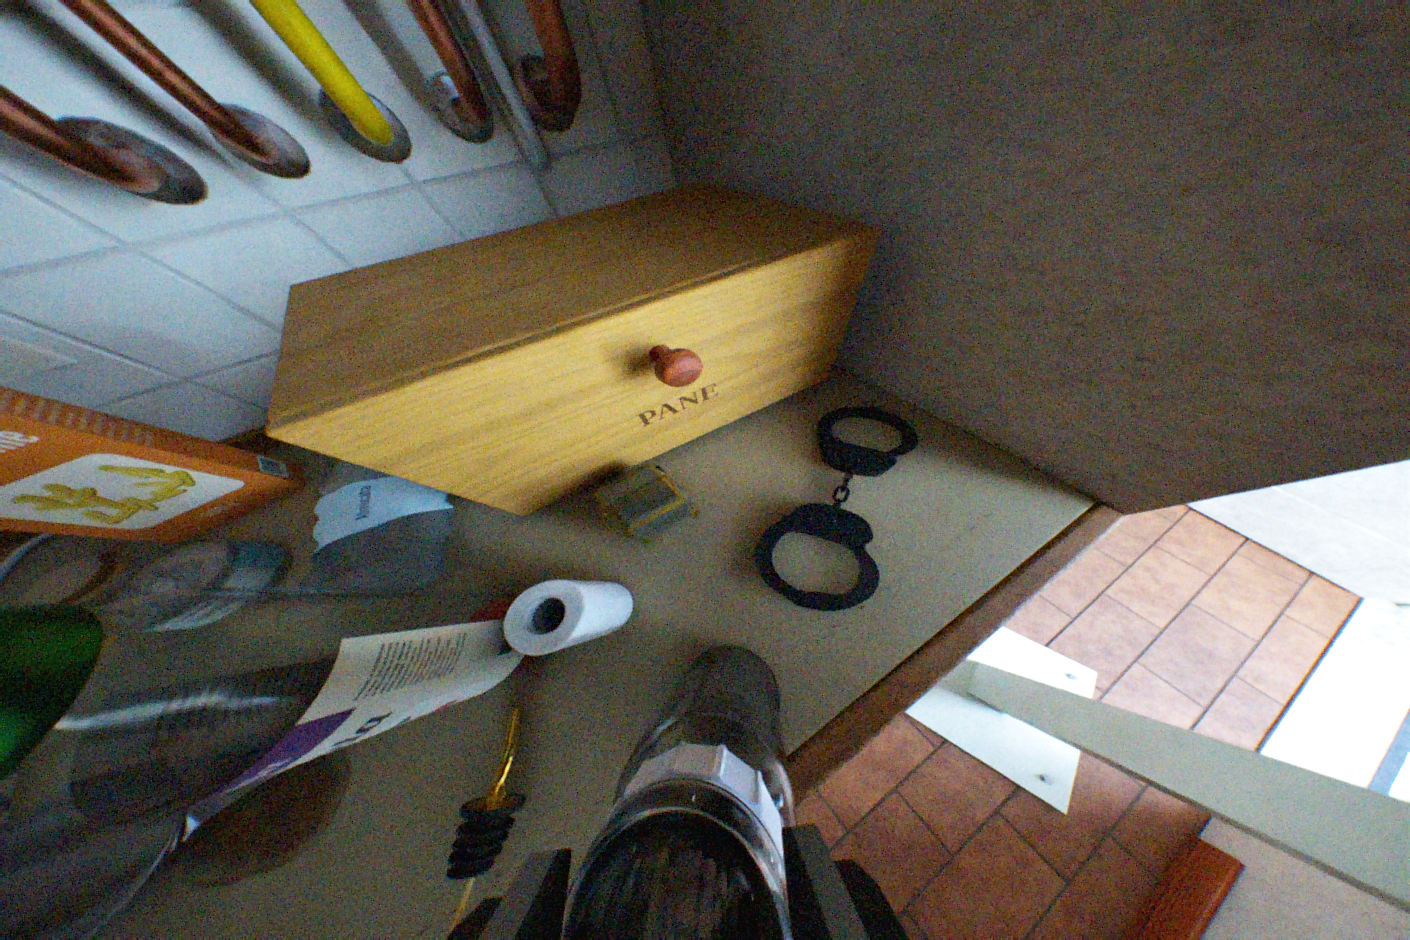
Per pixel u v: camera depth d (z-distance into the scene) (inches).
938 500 10.14
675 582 9.28
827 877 1.99
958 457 11.04
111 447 8.92
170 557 9.80
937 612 8.29
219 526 11.84
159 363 10.64
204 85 7.55
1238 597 35.23
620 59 10.52
